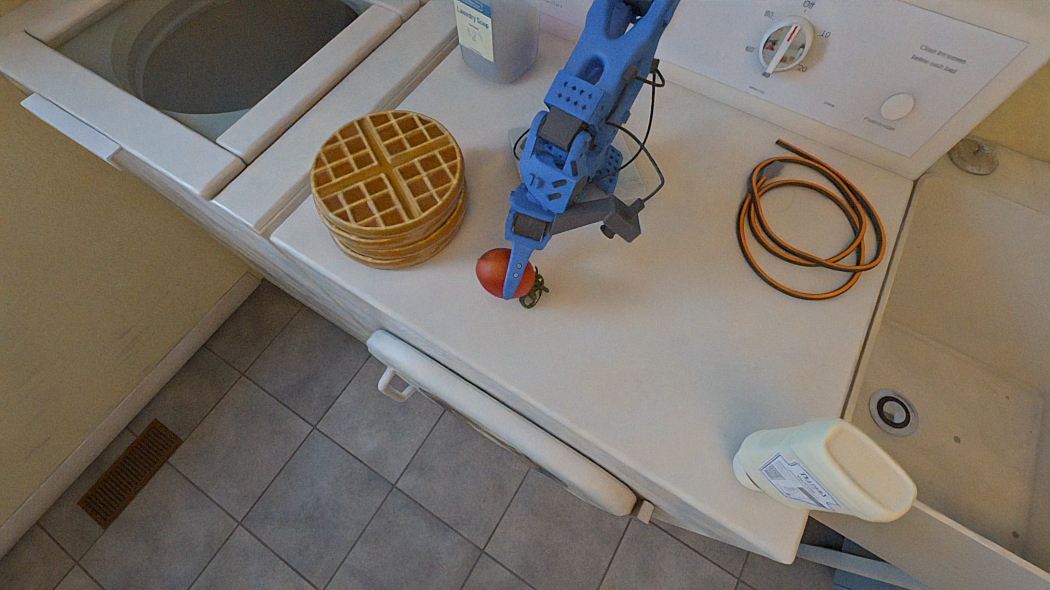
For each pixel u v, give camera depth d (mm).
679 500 413
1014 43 421
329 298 742
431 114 589
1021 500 712
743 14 517
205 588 1145
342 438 1296
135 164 690
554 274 490
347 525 1203
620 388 438
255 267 1247
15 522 1157
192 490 1242
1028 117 583
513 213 395
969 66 447
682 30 561
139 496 1236
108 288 1076
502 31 529
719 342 457
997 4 414
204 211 696
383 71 624
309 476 1255
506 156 559
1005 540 689
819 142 566
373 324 682
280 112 577
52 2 694
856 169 547
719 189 536
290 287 1100
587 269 493
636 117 585
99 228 992
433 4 683
